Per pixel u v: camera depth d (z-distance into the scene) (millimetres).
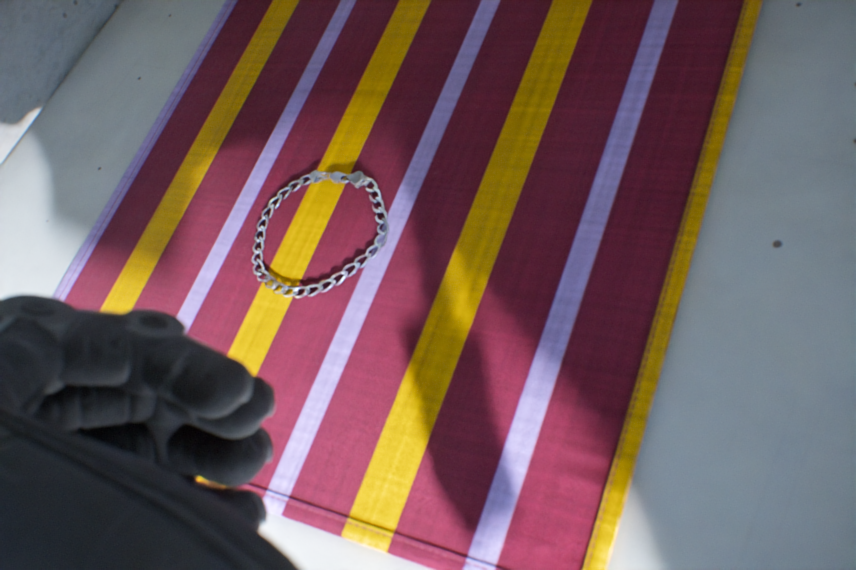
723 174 301
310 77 410
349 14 423
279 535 297
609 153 320
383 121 376
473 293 312
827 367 255
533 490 267
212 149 411
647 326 280
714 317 276
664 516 252
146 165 425
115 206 418
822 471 242
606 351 281
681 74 326
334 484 295
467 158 346
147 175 421
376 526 281
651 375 271
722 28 329
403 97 378
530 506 265
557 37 360
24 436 108
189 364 154
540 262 308
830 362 256
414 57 389
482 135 349
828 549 231
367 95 388
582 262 301
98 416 169
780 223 284
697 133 310
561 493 263
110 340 154
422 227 337
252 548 96
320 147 383
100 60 498
